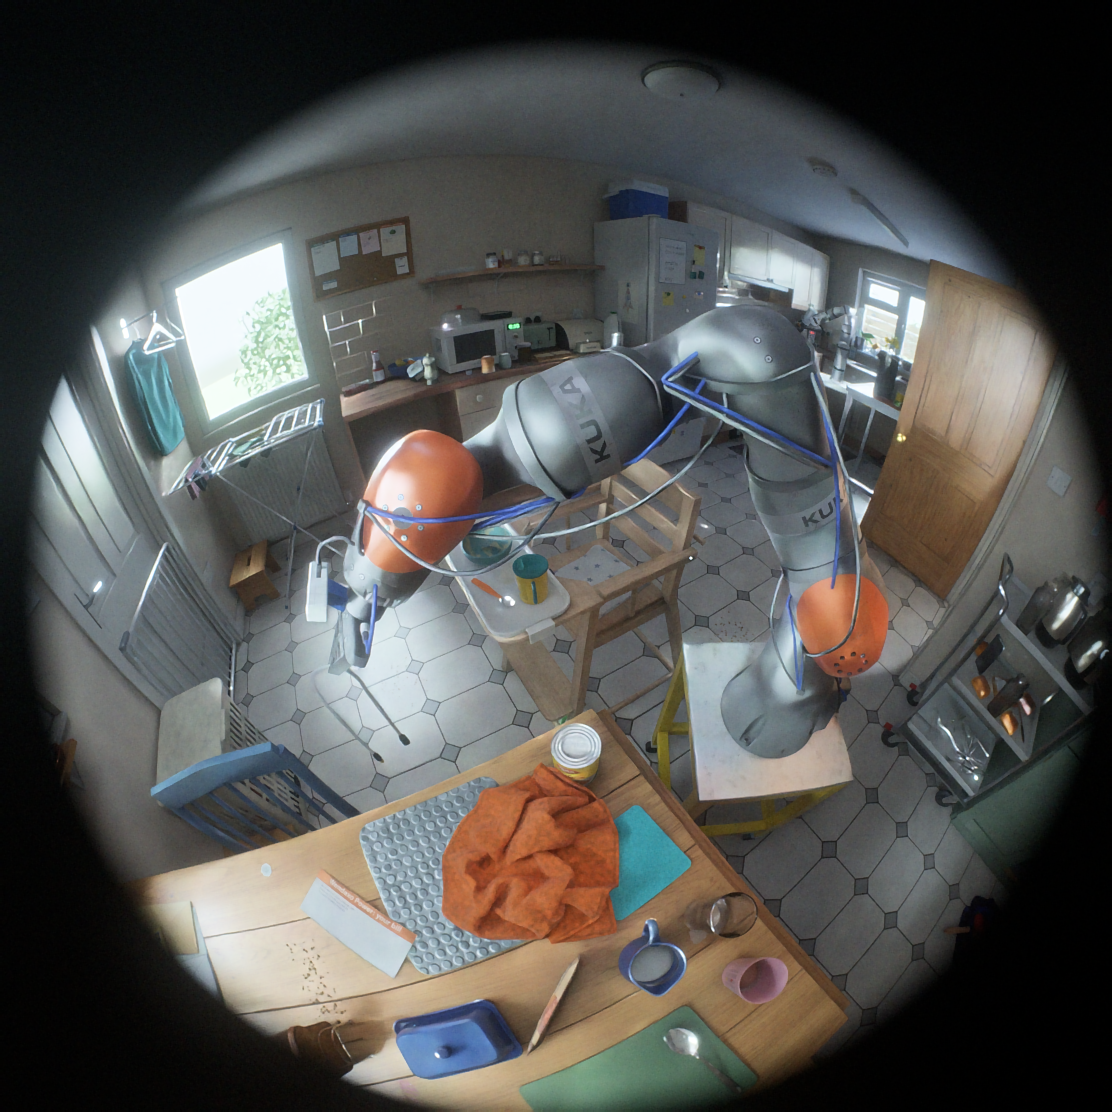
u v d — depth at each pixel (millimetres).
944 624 1204
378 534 379
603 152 1449
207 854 703
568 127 1070
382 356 2008
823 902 865
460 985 359
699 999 330
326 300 1597
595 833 538
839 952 699
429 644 1789
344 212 1280
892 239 1699
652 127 1016
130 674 713
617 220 1825
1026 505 715
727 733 782
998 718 759
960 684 878
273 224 1091
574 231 2016
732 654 933
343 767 1322
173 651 1070
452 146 1173
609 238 1973
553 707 1176
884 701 1425
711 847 548
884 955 623
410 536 381
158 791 396
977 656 962
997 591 876
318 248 1347
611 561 1254
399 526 373
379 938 398
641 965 372
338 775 1294
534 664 1292
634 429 365
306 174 957
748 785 690
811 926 809
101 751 462
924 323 1273
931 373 1405
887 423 2929
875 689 1478
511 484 491
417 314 1951
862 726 1356
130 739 610
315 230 1265
